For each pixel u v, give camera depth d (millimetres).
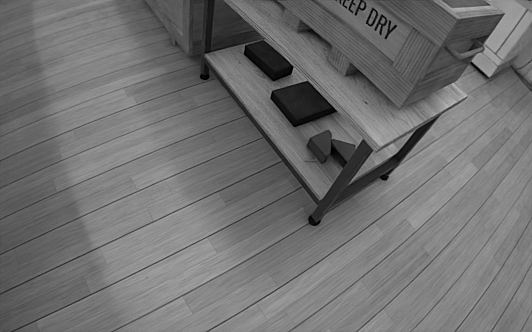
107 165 1055
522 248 1187
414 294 993
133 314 807
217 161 1152
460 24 492
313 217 1058
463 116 1625
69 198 956
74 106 1169
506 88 1980
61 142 1066
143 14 1606
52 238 869
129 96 1249
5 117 1071
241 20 1349
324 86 725
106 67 1323
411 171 1305
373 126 681
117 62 1353
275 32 819
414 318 943
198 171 1114
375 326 912
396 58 614
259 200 1095
